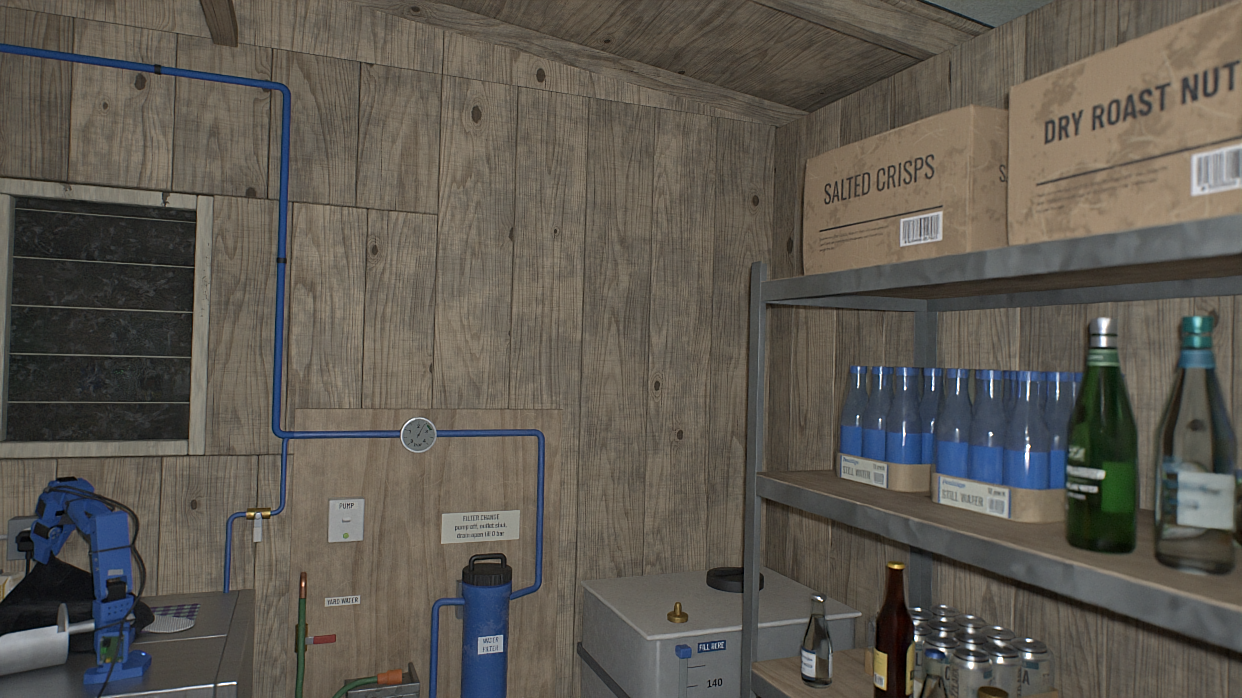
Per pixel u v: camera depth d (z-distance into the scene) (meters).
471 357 2.044
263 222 1.865
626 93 2.207
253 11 1.860
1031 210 1.084
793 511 2.240
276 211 1.875
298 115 1.894
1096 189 0.991
